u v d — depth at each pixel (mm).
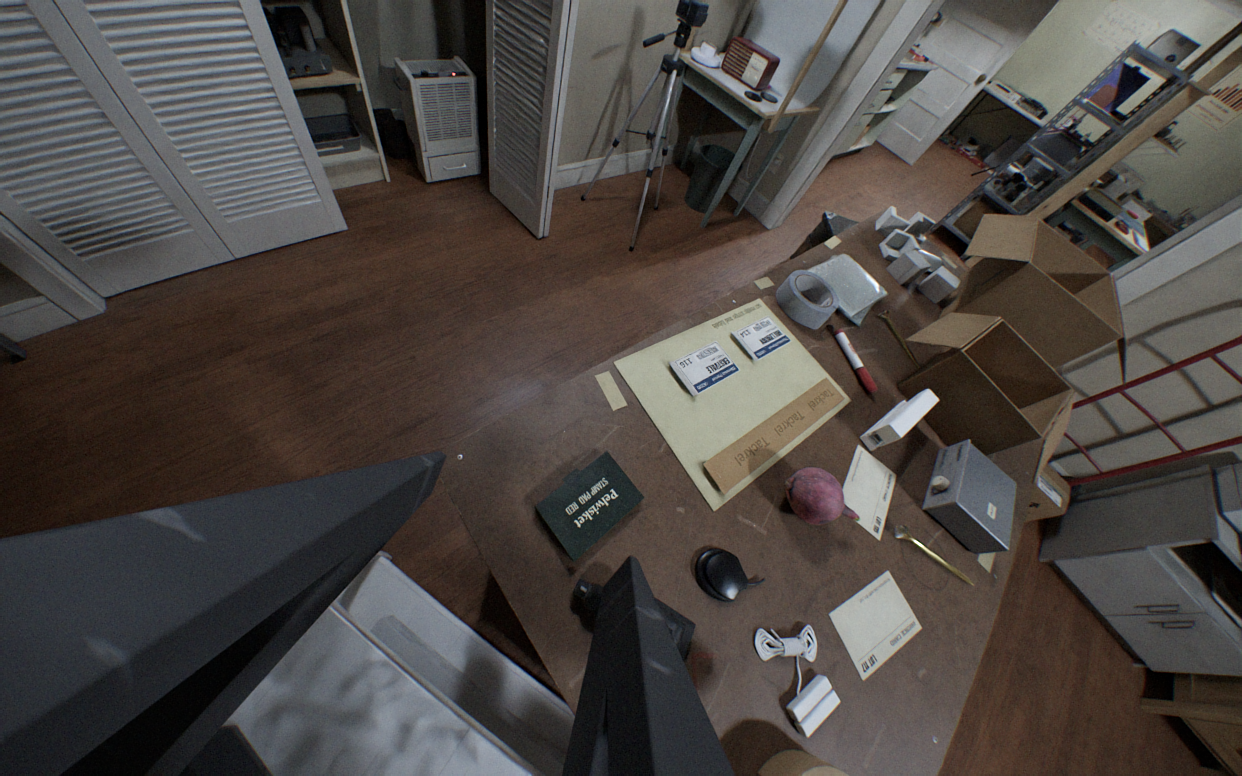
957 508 505
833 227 2010
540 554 402
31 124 818
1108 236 2313
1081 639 1407
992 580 510
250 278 1412
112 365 1122
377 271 1571
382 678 378
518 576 386
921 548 501
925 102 3652
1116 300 684
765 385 603
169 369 1164
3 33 686
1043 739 1162
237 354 1247
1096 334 624
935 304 877
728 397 572
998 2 2936
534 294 1704
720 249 2228
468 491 418
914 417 563
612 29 1616
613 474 453
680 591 414
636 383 547
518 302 1658
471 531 398
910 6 1486
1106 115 2107
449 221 1828
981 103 5070
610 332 1690
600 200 2208
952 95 3467
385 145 2009
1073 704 1251
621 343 1671
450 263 1687
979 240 765
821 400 614
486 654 876
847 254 895
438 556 1085
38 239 983
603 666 53
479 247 1781
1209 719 1119
